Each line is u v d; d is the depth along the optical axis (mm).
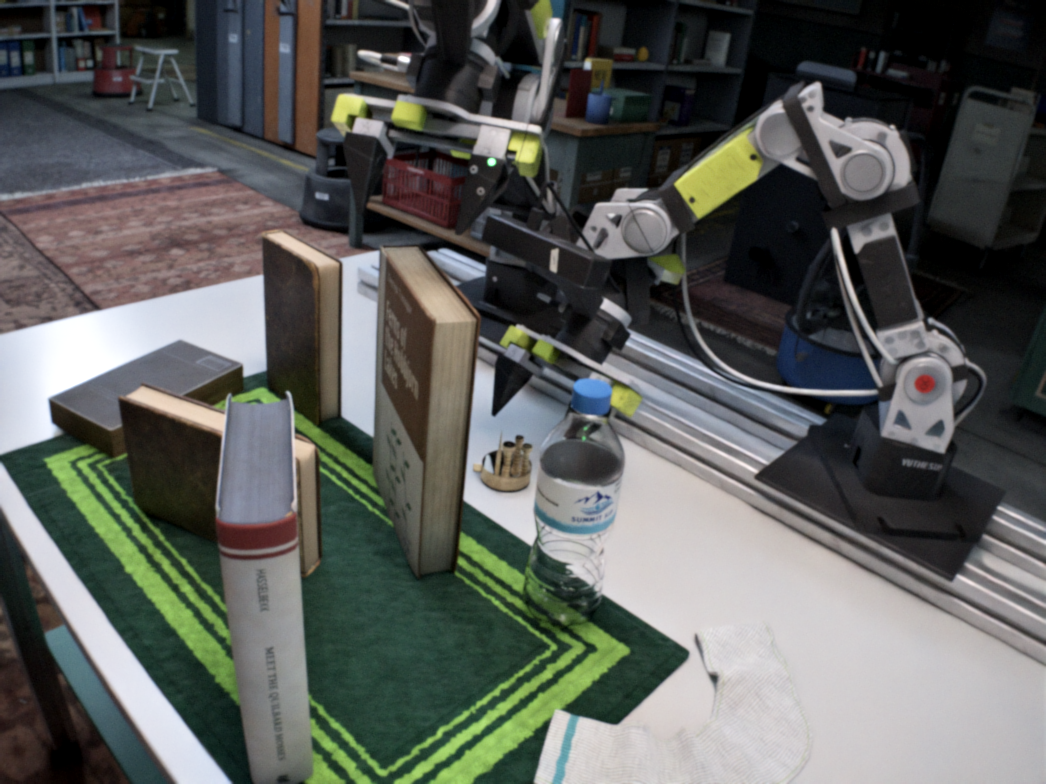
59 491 669
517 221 707
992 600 646
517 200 921
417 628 590
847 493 734
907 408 700
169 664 525
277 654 401
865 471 748
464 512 725
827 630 644
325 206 3613
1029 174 4837
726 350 2981
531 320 1007
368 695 529
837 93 3092
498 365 815
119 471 708
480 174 583
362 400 889
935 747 541
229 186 4158
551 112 809
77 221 3431
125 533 636
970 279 4375
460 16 538
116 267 2997
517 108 772
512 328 826
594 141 2609
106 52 6164
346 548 660
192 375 817
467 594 630
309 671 540
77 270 2926
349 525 687
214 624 564
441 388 561
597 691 557
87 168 4243
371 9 5064
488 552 679
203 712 495
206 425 586
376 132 596
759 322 3276
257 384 883
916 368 681
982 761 531
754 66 10783
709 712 555
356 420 850
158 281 2918
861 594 690
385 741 497
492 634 595
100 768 1168
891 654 625
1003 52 8630
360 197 598
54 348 906
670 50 4104
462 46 571
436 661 564
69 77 6853
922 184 2526
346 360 970
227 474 394
